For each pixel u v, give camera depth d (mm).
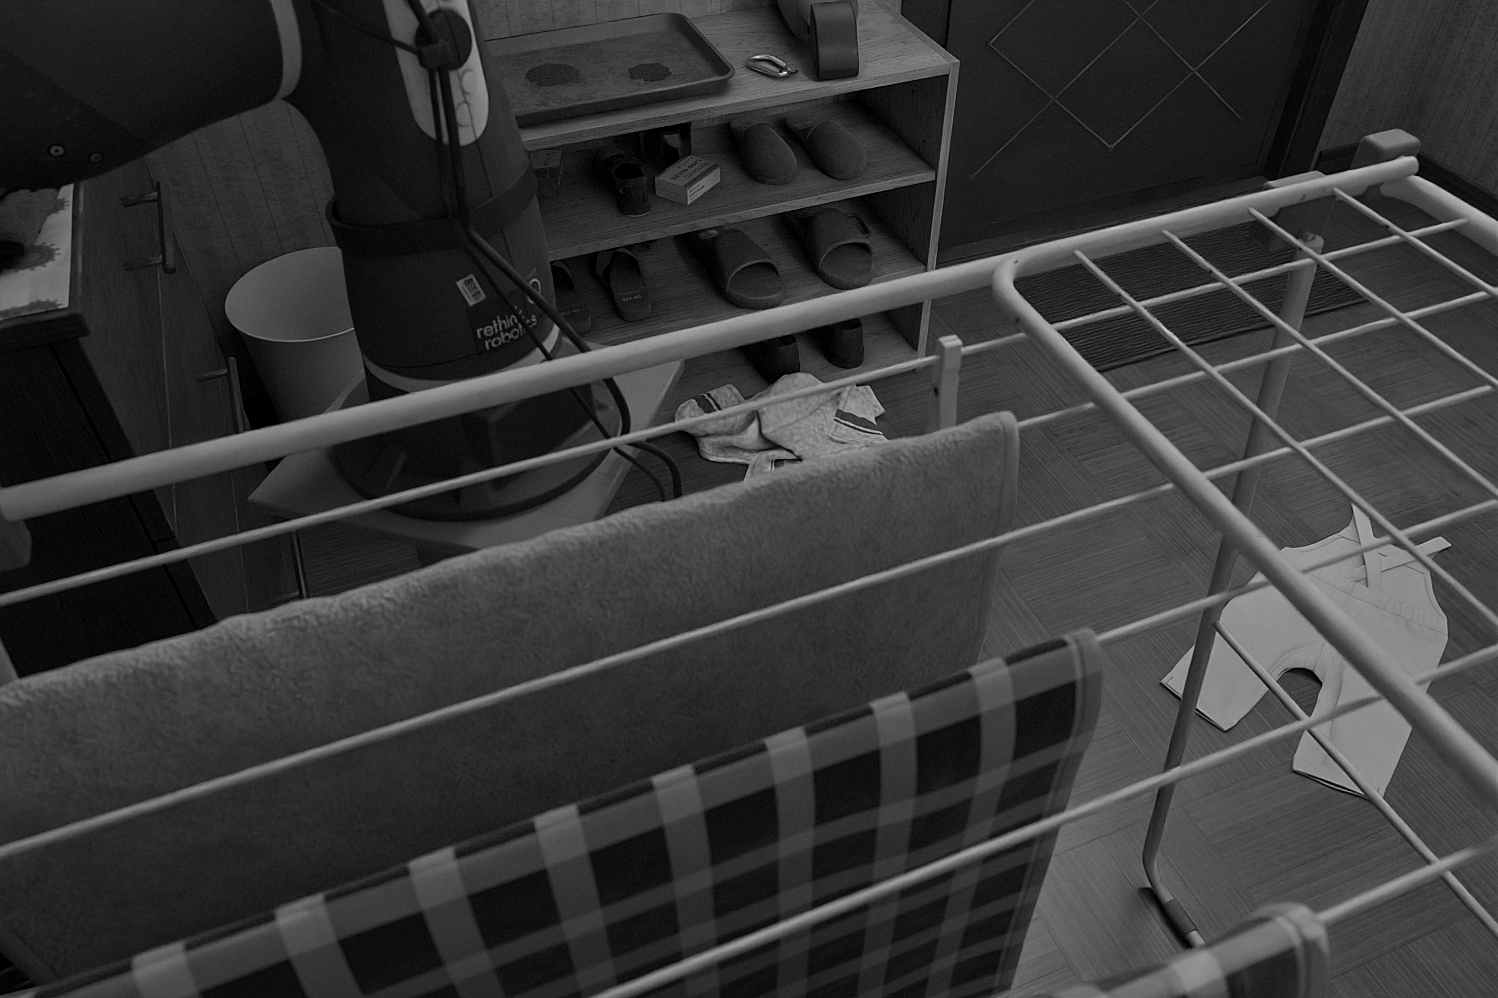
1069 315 2192
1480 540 1772
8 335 812
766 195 1757
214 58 616
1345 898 1355
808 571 559
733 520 529
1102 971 1292
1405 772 1477
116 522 953
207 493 1193
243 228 1761
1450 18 2401
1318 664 1581
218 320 1839
